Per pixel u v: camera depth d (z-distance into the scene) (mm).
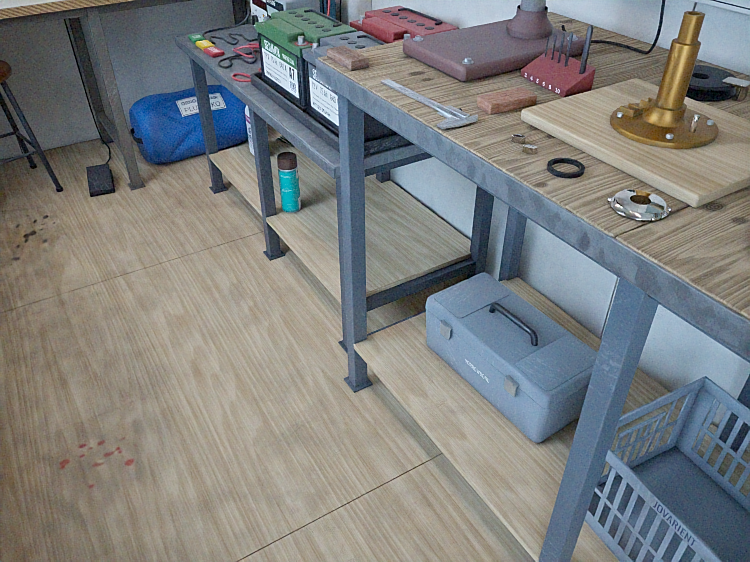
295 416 1698
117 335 1957
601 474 1291
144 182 2727
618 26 1364
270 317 2019
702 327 674
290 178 2112
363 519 1456
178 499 1500
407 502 1490
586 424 948
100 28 2303
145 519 1459
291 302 2078
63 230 2431
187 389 1777
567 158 887
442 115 1020
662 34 1283
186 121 2783
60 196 2637
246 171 2437
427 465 1571
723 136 912
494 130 976
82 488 1526
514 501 1297
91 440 1639
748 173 824
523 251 1885
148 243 2356
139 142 2799
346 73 1179
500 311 1487
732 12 1153
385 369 1596
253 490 1518
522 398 1377
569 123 951
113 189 2649
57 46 2786
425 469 1562
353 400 1741
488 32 1280
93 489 1523
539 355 1403
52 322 2007
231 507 1482
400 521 1451
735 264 697
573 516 1059
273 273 2204
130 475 1554
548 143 939
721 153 870
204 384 1792
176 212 2530
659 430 1305
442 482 1532
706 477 1329
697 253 714
